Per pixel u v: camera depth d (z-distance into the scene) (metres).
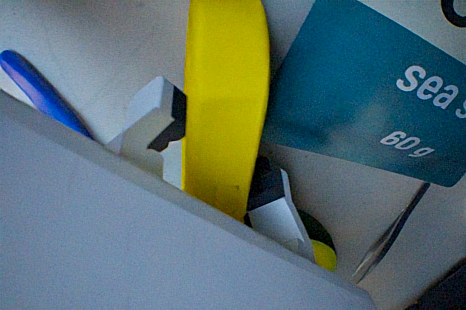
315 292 0.119
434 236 0.293
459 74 0.118
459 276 0.324
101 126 0.173
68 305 0.051
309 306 0.113
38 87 0.141
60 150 0.059
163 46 0.145
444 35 0.103
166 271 0.071
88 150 0.065
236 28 0.092
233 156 0.112
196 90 0.094
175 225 0.077
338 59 0.124
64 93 0.155
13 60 0.129
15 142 0.052
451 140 0.153
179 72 0.156
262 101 0.097
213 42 0.091
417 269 0.340
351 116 0.145
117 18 0.131
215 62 0.092
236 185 0.122
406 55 0.113
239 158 0.112
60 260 0.053
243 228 0.099
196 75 0.092
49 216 0.054
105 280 0.058
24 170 0.052
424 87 0.124
